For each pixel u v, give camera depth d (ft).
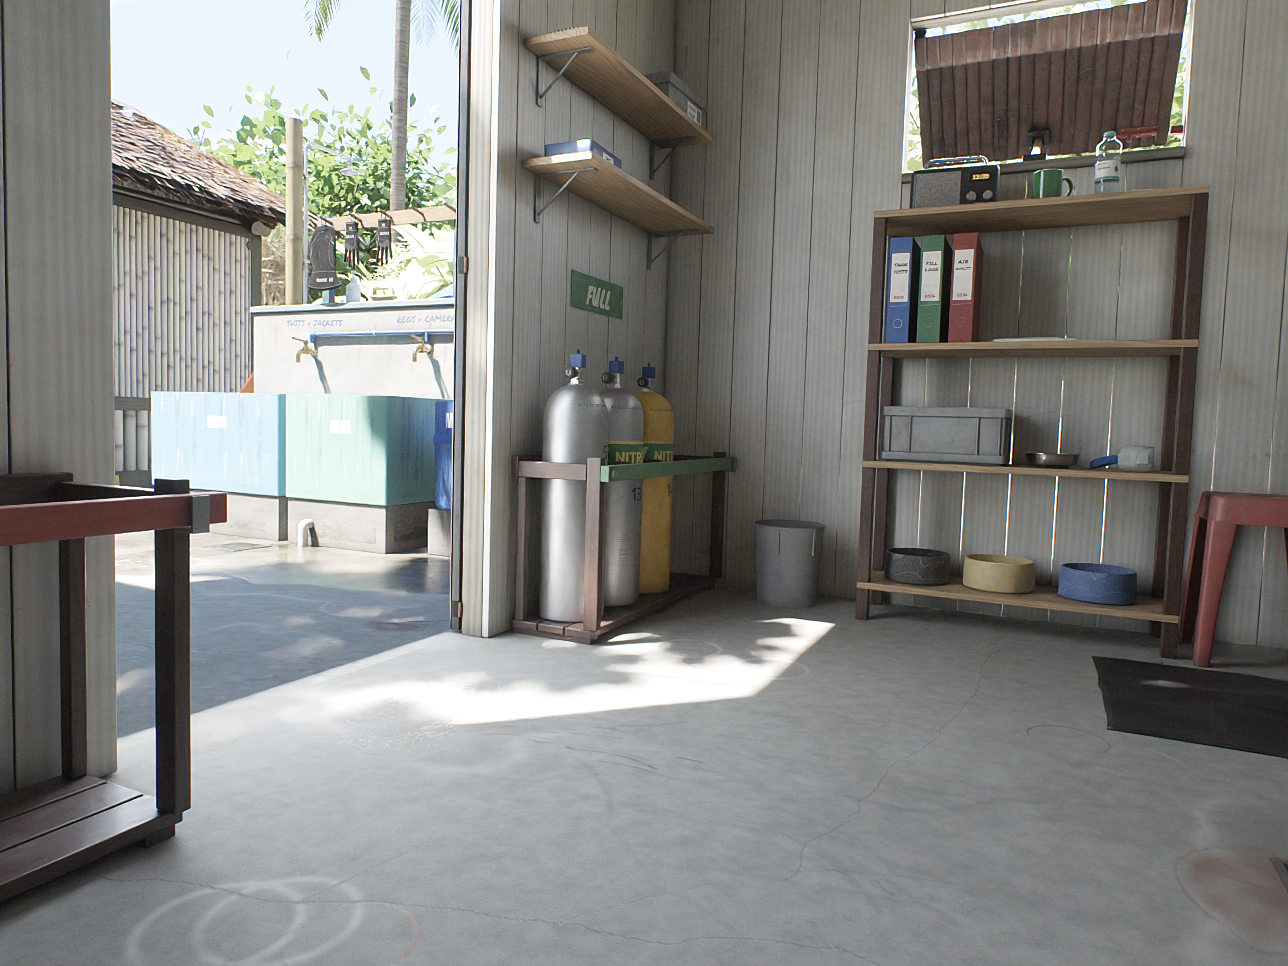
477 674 6.387
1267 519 7.023
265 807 4.133
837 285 9.550
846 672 6.735
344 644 7.109
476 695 5.901
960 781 4.692
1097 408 8.482
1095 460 7.872
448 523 11.702
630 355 9.648
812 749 5.095
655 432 8.839
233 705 5.553
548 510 7.580
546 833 3.957
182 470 13.513
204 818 4.002
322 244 14.516
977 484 9.002
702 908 3.381
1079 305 8.512
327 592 9.164
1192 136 8.041
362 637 7.351
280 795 4.267
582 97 8.382
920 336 8.258
